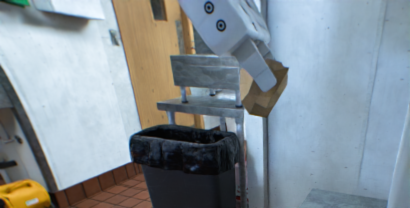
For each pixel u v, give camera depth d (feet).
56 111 7.594
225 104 5.584
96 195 8.828
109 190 9.111
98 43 8.289
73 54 7.763
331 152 4.961
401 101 4.261
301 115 4.892
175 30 11.076
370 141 4.650
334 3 4.082
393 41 4.006
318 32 4.296
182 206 5.382
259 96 1.100
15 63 6.827
